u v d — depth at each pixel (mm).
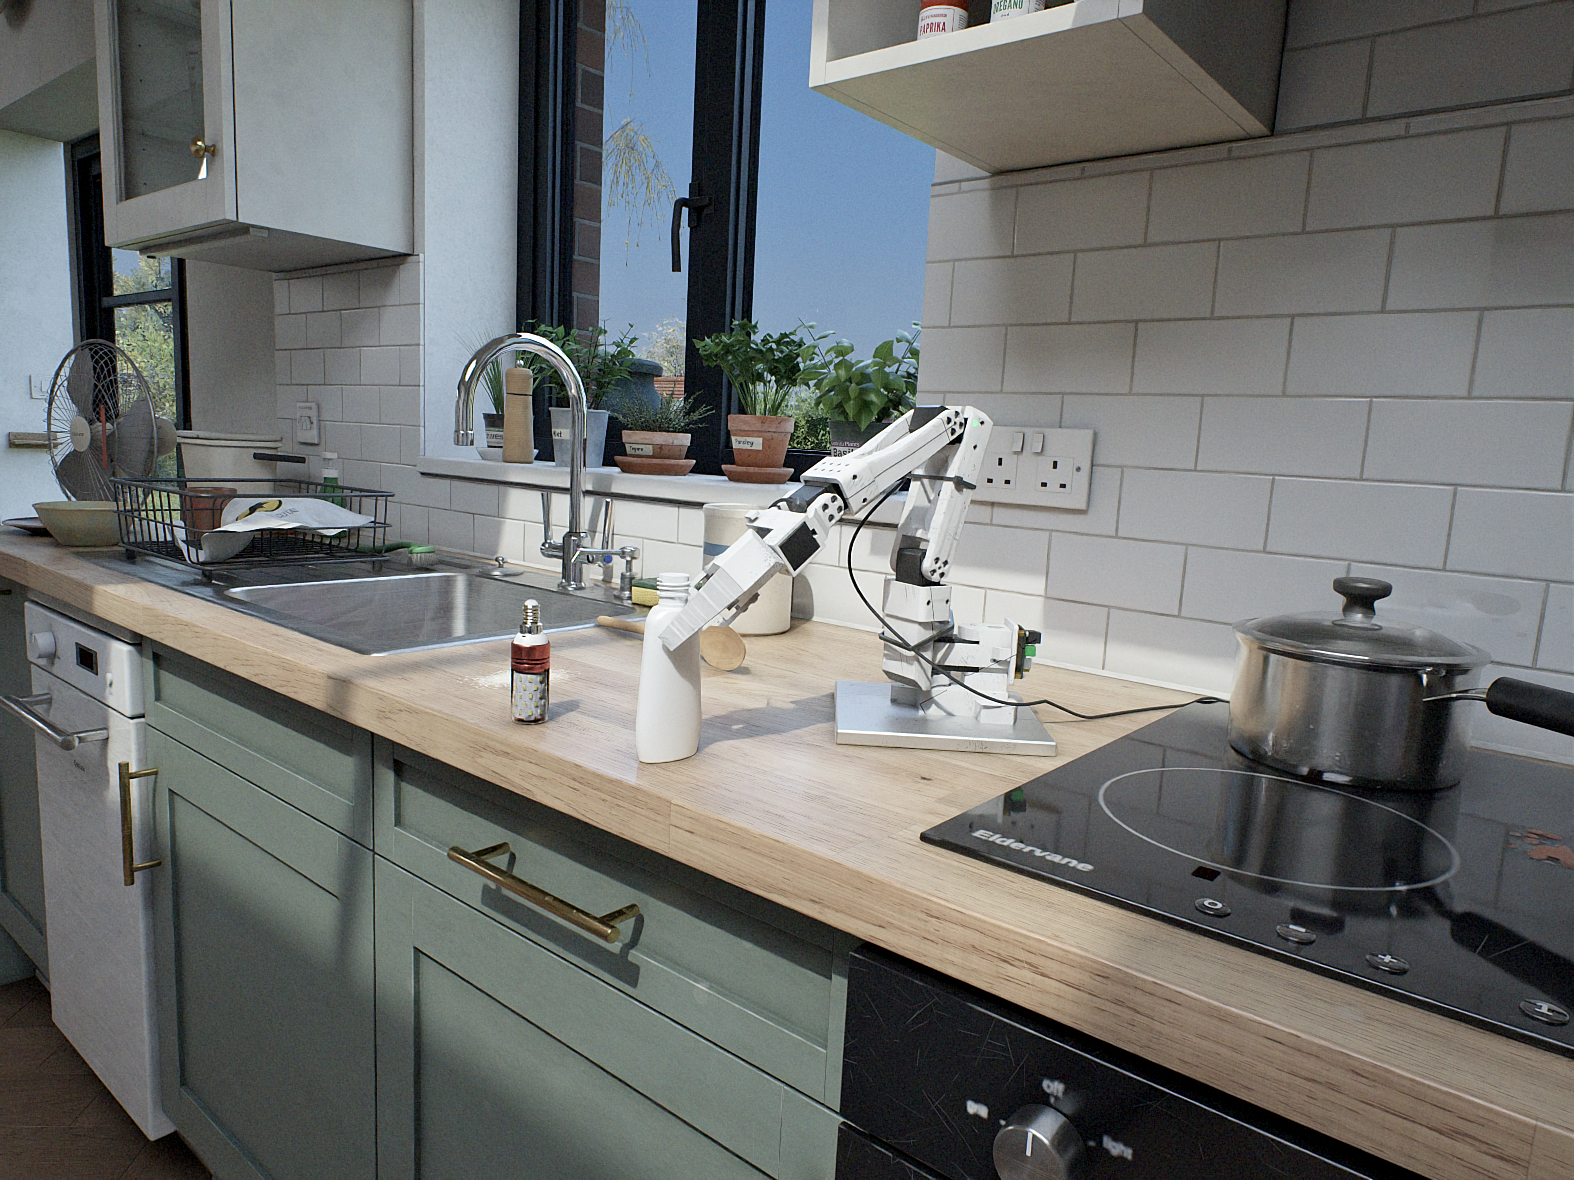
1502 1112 386
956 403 1204
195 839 1322
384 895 1001
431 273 1912
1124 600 1094
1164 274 1040
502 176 1998
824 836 618
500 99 1973
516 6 1972
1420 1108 403
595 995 800
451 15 1874
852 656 1147
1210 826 652
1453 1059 416
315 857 1090
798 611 1384
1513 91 848
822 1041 663
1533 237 848
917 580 836
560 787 740
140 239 1913
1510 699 672
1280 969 484
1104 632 1112
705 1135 743
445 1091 973
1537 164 842
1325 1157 426
